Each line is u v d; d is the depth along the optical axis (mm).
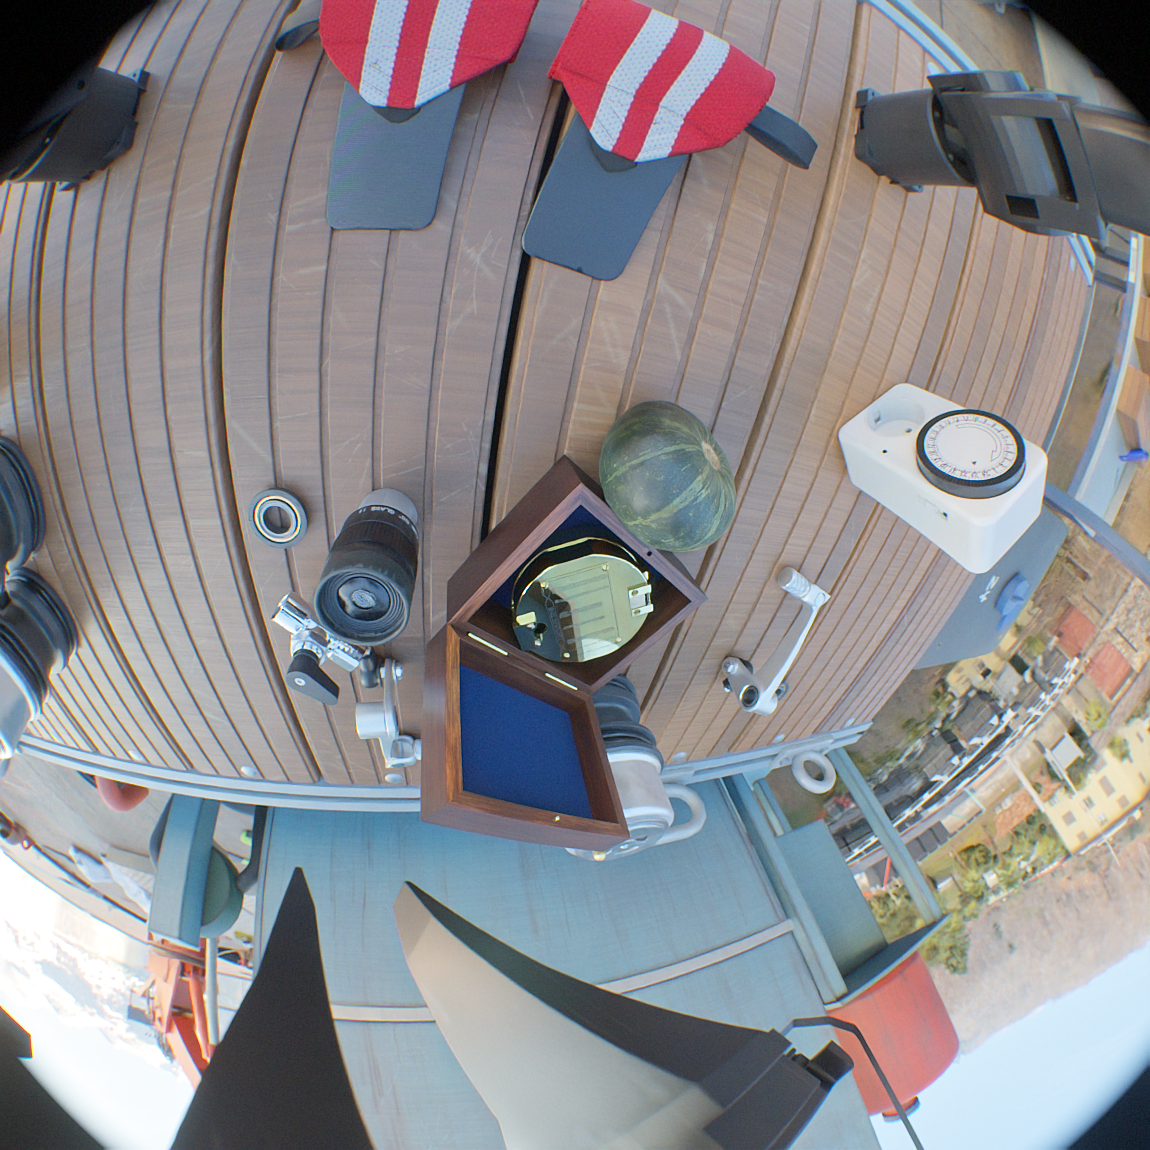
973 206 142
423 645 268
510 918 459
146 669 216
